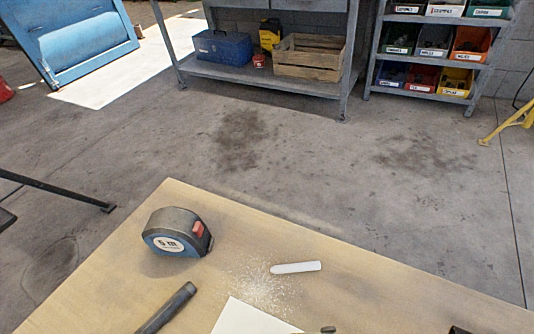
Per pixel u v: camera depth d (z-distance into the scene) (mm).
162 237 307
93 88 2618
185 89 2429
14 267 1276
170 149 1826
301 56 1856
